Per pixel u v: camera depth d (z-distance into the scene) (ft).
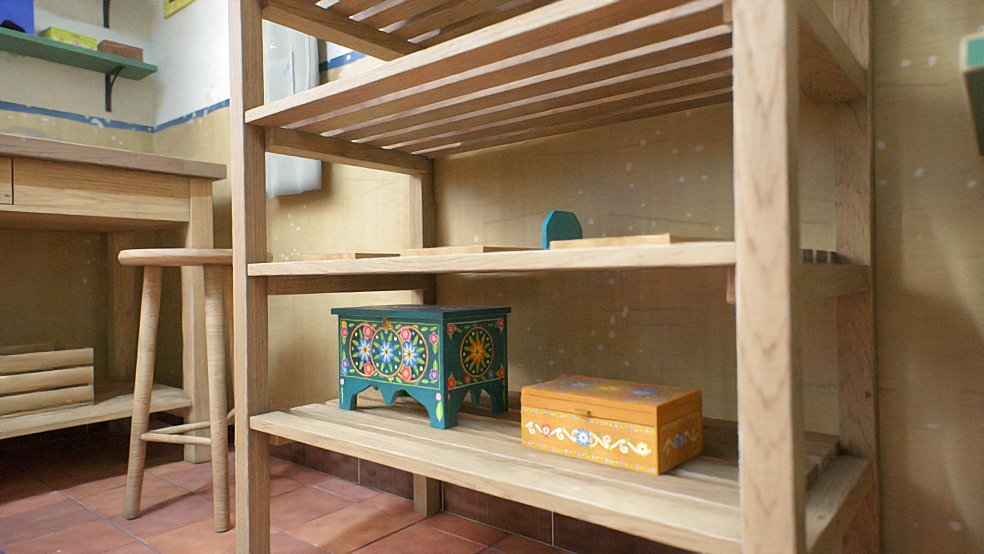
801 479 1.715
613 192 3.660
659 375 3.487
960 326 2.634
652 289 3.509
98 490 5.205
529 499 2.214
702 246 1.807
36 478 5.596
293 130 3.594
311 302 5.617
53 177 5.039
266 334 3.522
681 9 2.101
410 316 3.159
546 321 3.974
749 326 1.712
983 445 2.592
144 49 7.634
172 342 7.421
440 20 3.986
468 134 3.781
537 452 2.644
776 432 1.671
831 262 2.729
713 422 3.132
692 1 1.988
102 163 5.206
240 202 3.450
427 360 3.126
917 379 2.730
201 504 4.824
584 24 2.152
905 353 2.756
